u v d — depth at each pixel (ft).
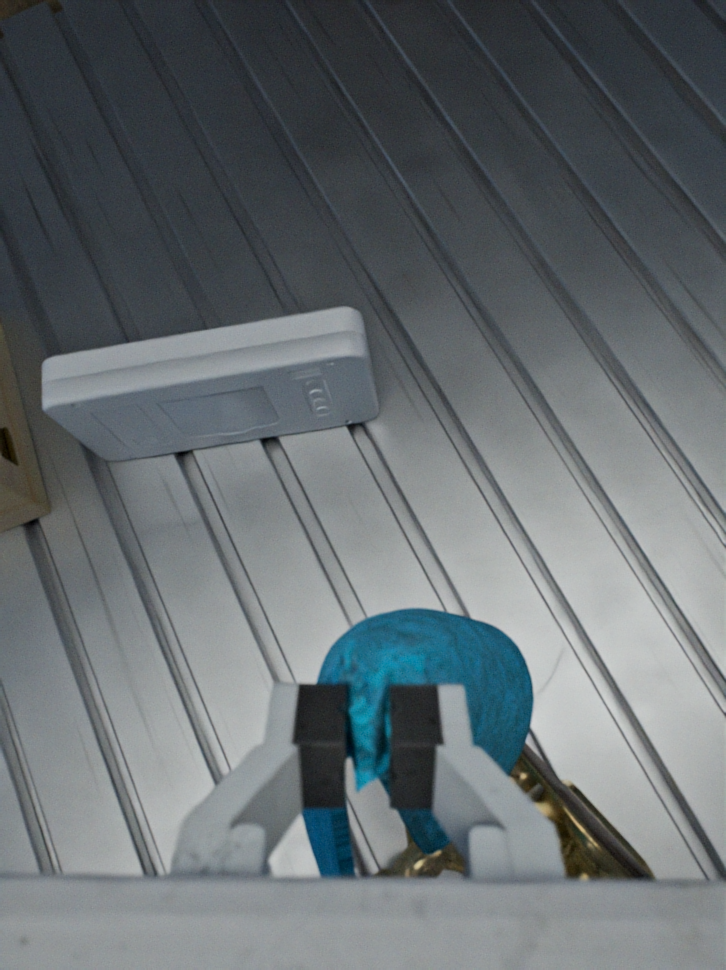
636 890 0.346
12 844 1.303
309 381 1.289
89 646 1.395
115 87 1.804
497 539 1.380
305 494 1.446
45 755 1.343
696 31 1.683
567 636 1.353
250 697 1.338
